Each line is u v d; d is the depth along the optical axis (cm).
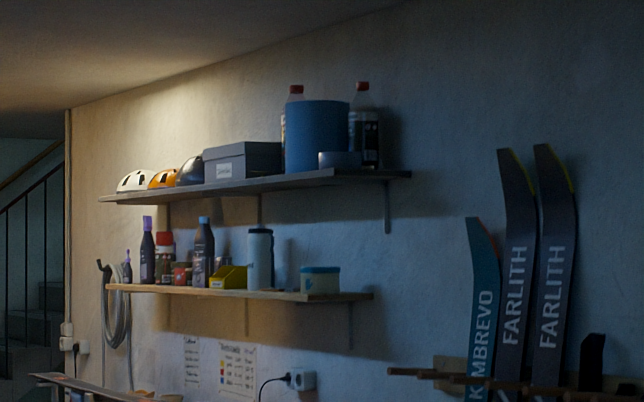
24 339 783.2
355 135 340.9
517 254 294.8
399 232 341.4
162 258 446.2
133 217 514.2
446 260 322.1
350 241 363.9
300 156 348.3
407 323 337.4
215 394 442.8
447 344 321.3
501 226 302.5
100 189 549.1
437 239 325.8
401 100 341.5
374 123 341.6
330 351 373.0
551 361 278.4
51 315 744.7
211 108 449.1
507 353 292.2
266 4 341.9
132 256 514.6
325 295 344.3
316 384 380.1
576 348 278.6
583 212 277.2
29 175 835.6
